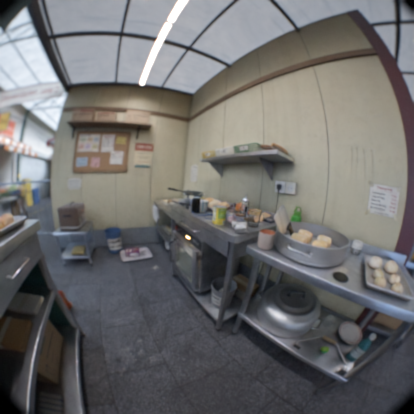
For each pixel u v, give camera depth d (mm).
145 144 1987
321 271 397
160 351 558
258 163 1191
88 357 297
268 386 288
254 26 596
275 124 994
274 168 1059
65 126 1157
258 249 630
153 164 2129
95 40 474
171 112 2094
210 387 327
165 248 2184
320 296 672
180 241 1233
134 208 2073
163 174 2253
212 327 840
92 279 1074
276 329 504
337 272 357
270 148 873
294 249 464
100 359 330
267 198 1133
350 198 575
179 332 760
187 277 1181
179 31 711
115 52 791
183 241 1177
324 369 188
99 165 1636
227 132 1501
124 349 486
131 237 2099
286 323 483
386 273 229
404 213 254
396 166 285
